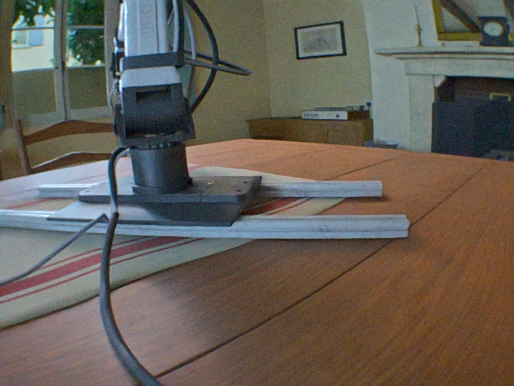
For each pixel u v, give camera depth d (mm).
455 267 248
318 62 3319
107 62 2722
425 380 135
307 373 153
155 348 178
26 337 176
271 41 3603
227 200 377
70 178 684
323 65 3294
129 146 392
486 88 2288
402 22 2129
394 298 217
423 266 257
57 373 147
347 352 167
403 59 2205
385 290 229
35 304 215
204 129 3347
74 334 186
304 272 266
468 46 1765
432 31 2011
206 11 3035
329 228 324
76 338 182
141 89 406
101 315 202
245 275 267
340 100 3302
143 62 366
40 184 642
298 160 747
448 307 196
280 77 3686
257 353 173
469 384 124
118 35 525
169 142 393
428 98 2157
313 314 208
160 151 378
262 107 3811
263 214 405
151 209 363
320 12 3090
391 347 166
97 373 151
